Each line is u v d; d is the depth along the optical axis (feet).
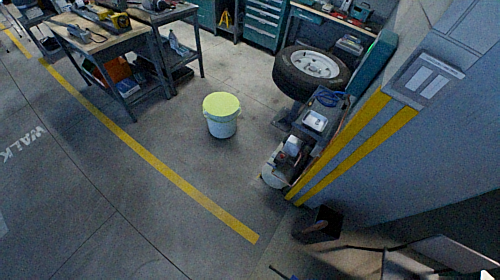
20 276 2.939
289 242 4.379
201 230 4.245
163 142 5.484
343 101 3.684
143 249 3.809
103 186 4.434
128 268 3.547
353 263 4.277
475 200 5.968
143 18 4.419
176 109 6.339
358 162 2.666
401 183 2.459
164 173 4.919
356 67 2.739
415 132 1.872
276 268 4.011
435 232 5.026
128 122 5.717
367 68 2.339
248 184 5.112
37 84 6.119
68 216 3.864
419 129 1.825
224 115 4.900
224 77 7.805
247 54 9.239
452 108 1.507
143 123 5.782
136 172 4.805
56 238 3.545
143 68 7.029
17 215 3.575
